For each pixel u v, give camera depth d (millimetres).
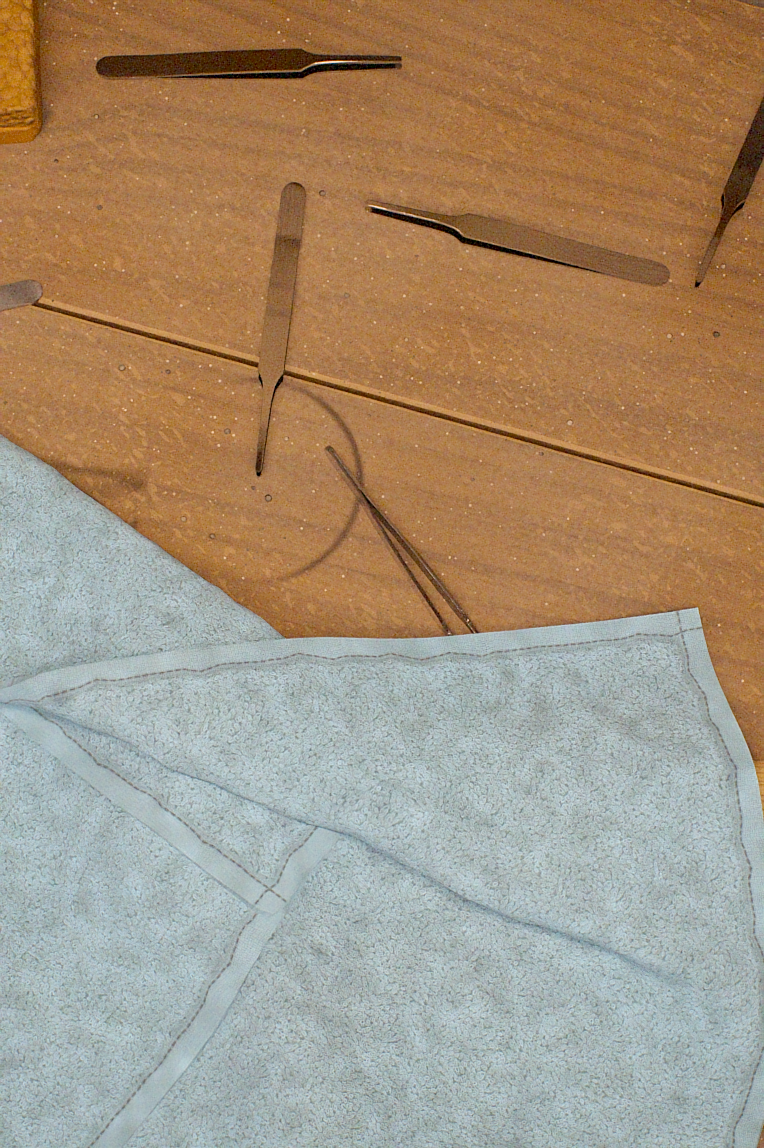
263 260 1036
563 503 1013
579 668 989
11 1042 932
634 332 1032
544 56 1062
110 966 946
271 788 935
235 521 1009
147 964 944
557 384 1026
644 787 957
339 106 1054
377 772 939
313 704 946
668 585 1006
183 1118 929
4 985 934
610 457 1019
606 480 1016
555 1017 952
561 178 1048
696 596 1005
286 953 940
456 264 1038
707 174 1050
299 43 1061
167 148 1048
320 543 1007
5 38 1023
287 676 950
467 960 957
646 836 956
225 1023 940
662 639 996
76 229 1038
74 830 956
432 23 1064
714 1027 953
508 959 960
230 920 935
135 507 1009
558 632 994
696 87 1060
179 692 937
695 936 949
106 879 947
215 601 965
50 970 943
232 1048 936
